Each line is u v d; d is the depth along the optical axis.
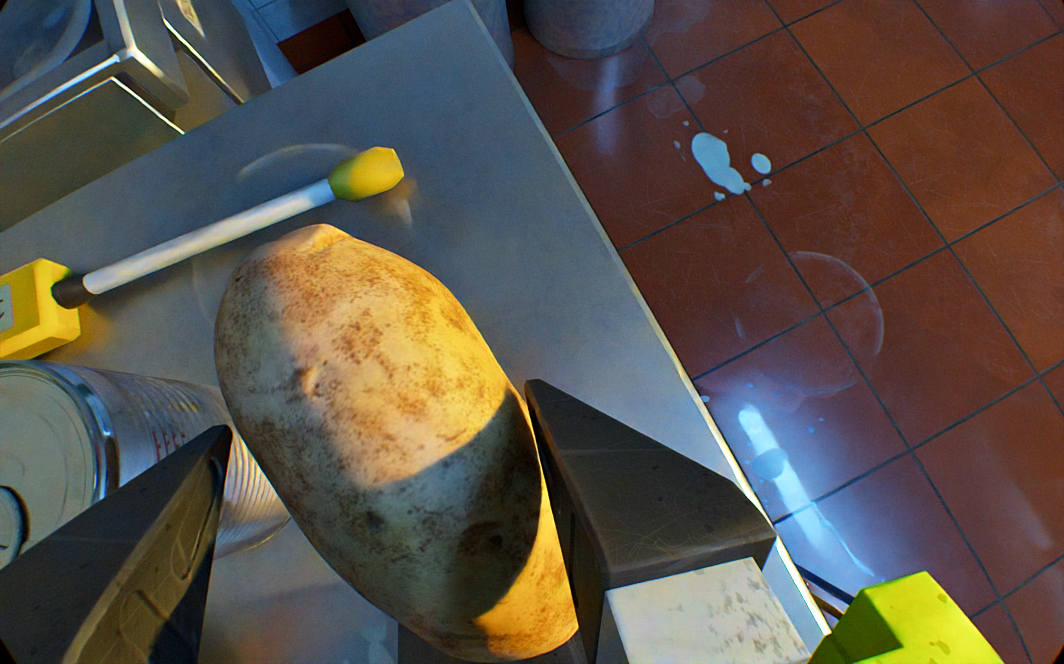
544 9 1.168
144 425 0.148
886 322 1.085
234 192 0.268
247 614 0.223
